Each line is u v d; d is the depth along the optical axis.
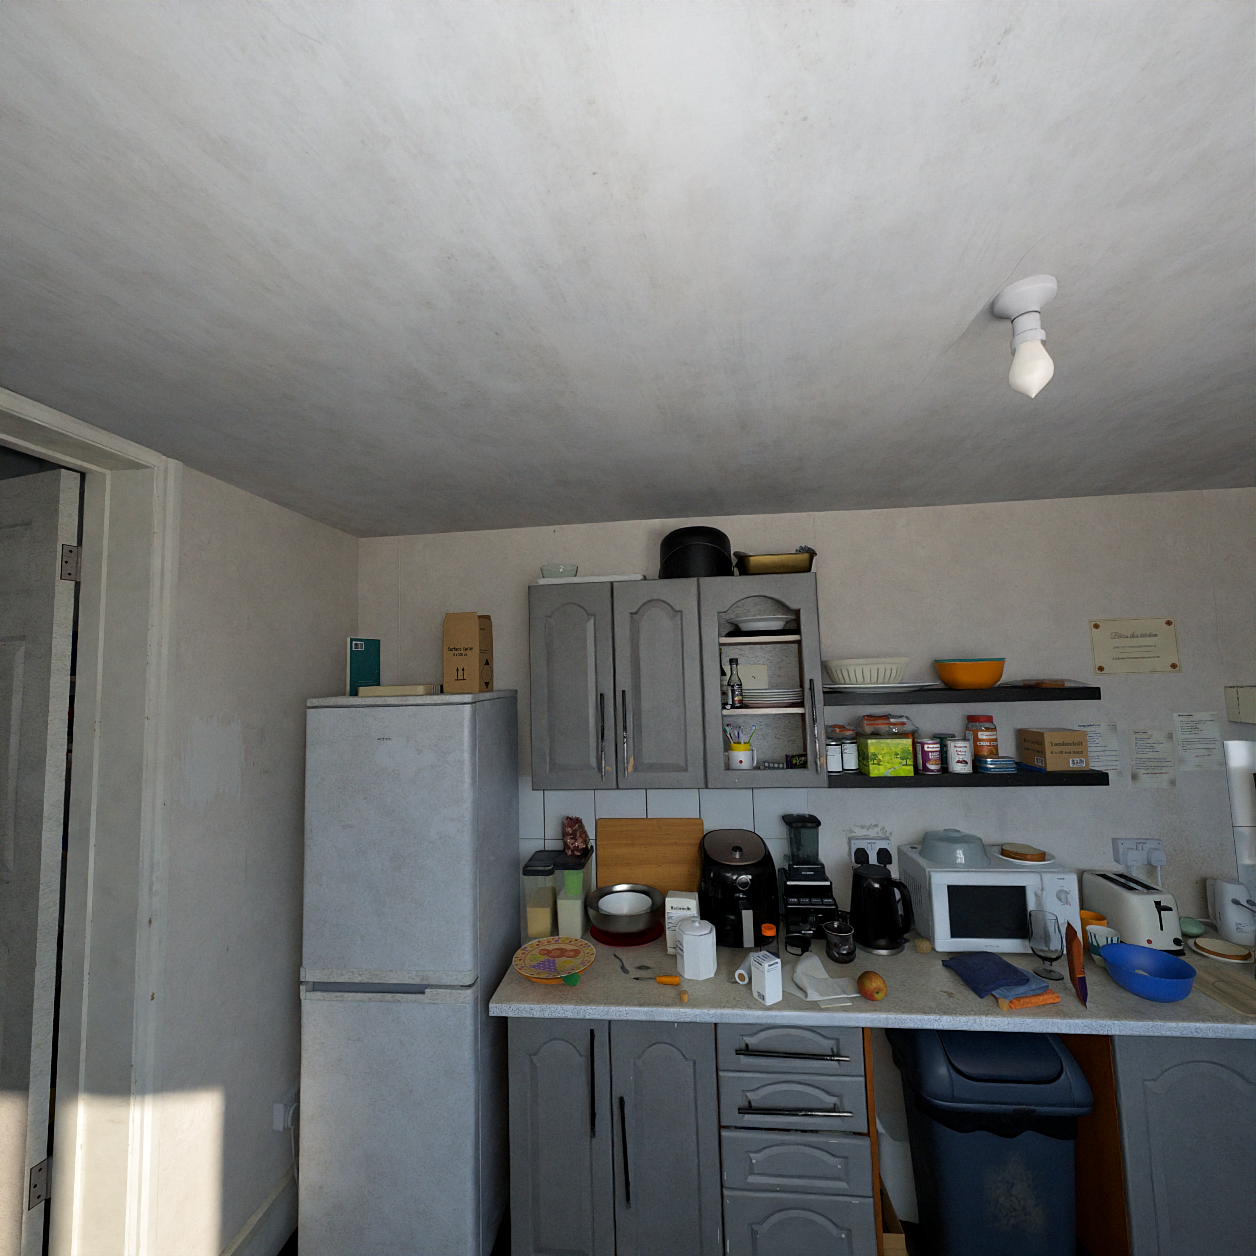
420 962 1.689
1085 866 2.041
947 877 1.805
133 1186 1.351
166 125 0.611
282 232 0.762
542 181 0.691
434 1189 1.635
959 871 1.816
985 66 0.579
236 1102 1.670
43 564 1.454
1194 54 0.576
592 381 1.171
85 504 1.495
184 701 1.547
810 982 1.622
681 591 1.942
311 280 0.856
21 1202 1.321
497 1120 1.841
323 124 0.614
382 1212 1.645
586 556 2.313
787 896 1.967
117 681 1.447
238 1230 1.660
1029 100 0.616
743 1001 1.582
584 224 0.760
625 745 1.882
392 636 2.370
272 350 1.042
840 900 2.115
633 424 1.385
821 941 1.914
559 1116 1.603
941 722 2.128
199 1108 1.546
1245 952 1.707
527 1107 1.614
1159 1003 1.517
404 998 1.686
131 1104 1.361
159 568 1.476
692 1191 1.556
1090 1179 1.590
